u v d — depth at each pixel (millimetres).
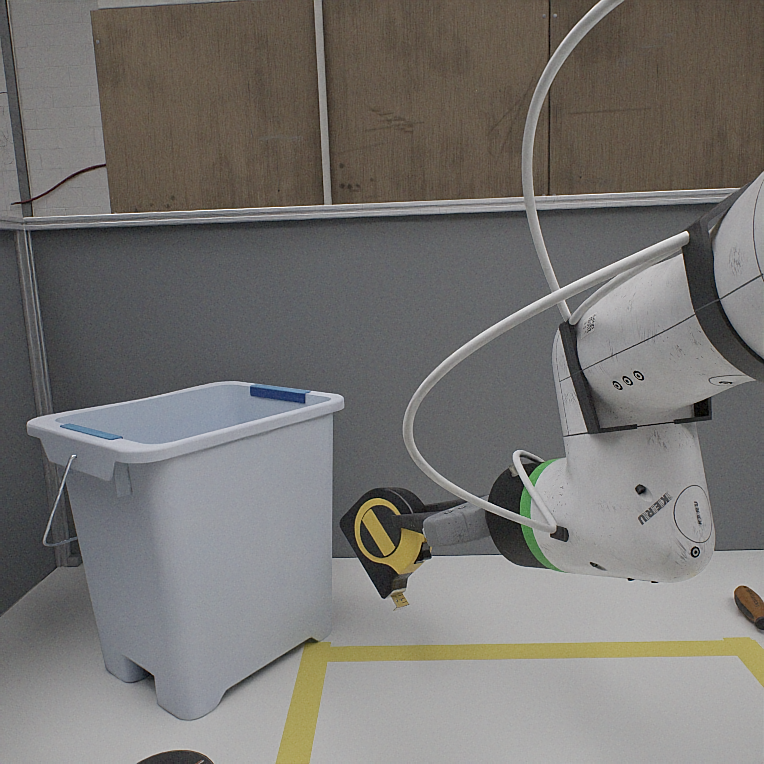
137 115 1807
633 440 512
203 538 765
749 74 1715
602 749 720
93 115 6992
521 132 1766
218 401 1055
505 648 911
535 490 582
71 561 1212
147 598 779
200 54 1772
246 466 802
